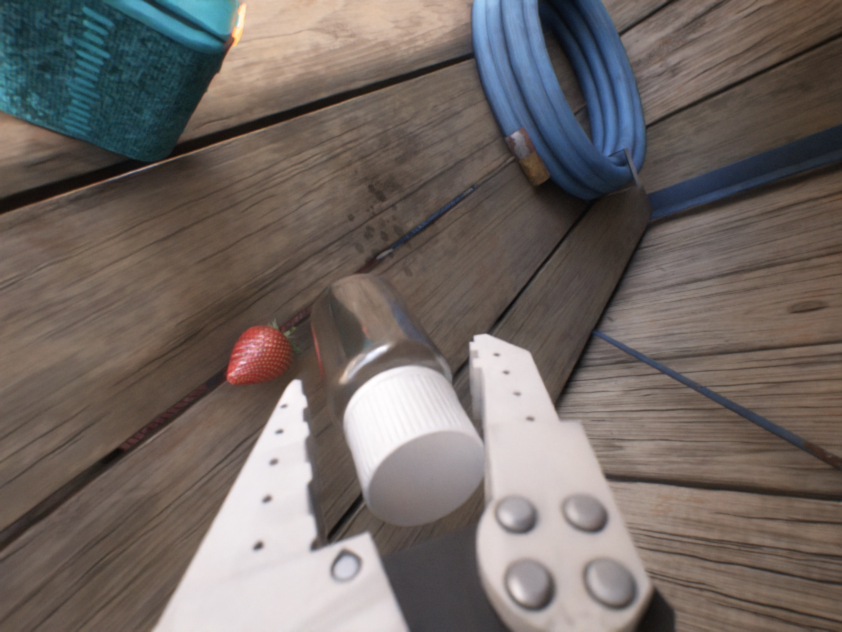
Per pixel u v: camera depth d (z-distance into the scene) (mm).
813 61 733
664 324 601
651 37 832
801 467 342
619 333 640
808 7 704
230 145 312
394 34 459
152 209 270
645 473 413
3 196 224
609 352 612
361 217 381
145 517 238
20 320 219
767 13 732
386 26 453
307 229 342
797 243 603
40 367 221
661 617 58
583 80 764
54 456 218
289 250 328
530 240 566
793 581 283
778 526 315
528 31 521
